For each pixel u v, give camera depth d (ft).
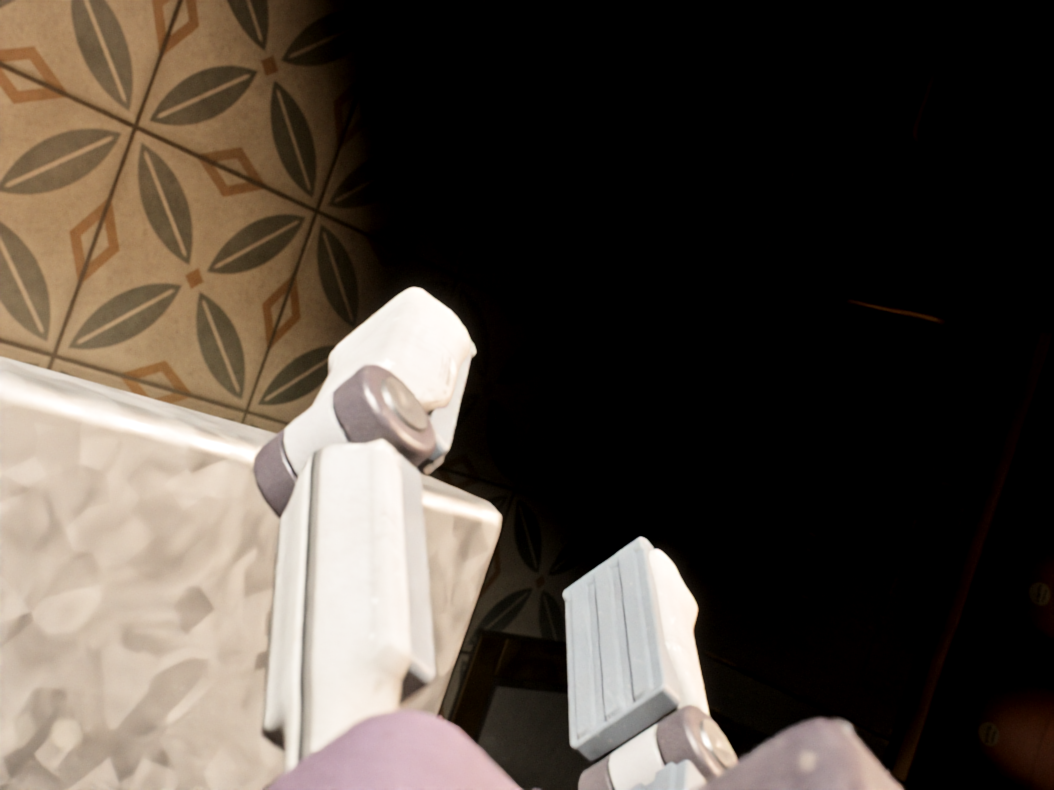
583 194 4.770
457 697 4.903
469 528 1.189
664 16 4.871
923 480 4.524
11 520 0.860
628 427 5.296
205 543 0.978
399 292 4.227
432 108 4.150
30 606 0.884
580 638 0.566
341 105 3.889
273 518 1.020
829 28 5.465
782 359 5.016
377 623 0.343
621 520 5.409
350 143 3.946
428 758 0.257
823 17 5.499
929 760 4.464
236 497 0.989
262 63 3.658
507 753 5.208
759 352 5.058
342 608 0.352
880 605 4.514
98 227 3.412
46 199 3.292
